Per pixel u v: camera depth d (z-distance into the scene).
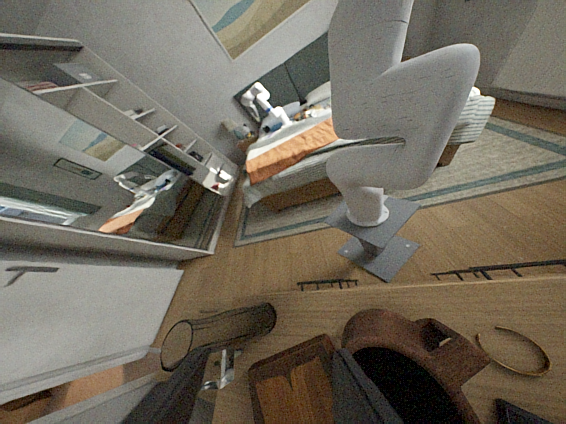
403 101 0.157
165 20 1.480
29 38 1.155
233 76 1.900
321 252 1.194
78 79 1.435
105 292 1.245
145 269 1.519
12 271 0.962
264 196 1.360
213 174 2.531
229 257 1.620
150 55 1.687
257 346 0.330
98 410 0.579
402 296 0.277
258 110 2.222
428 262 0.868
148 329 1.368
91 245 1.226
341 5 0.146
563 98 1.041
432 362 0.126
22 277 0.981
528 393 0.177
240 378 0.308
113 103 1.910
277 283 1.195
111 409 0.579
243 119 2.384
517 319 0.211
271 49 1.707
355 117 0.195
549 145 0.959
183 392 0.050
